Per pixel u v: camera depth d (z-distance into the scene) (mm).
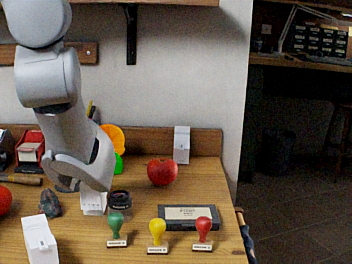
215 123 1011
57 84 426
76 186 804
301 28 2807
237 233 689
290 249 2043
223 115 1004
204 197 810
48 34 401
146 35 918
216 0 702
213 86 975
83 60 911
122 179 866
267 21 2922
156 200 786
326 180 2906
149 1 696
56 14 395
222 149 1038
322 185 2819
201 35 925
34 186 806
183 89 973
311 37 2836
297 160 3256
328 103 3214
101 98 969
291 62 2436
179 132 952
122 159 972
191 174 912
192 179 887
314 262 1939
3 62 896
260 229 2219
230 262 609
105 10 888
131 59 924
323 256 1990
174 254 621
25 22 389
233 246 651
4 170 869
